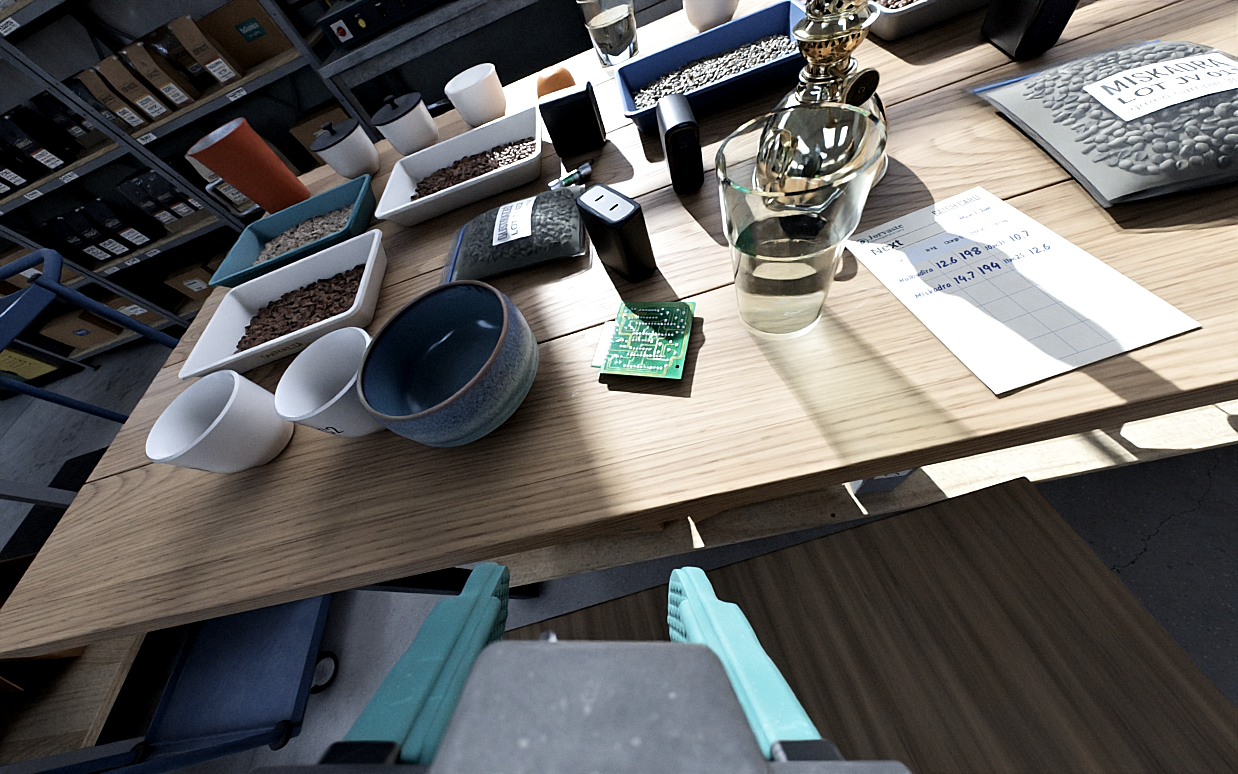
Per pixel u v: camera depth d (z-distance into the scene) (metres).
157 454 0.304
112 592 0.325
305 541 0.295
